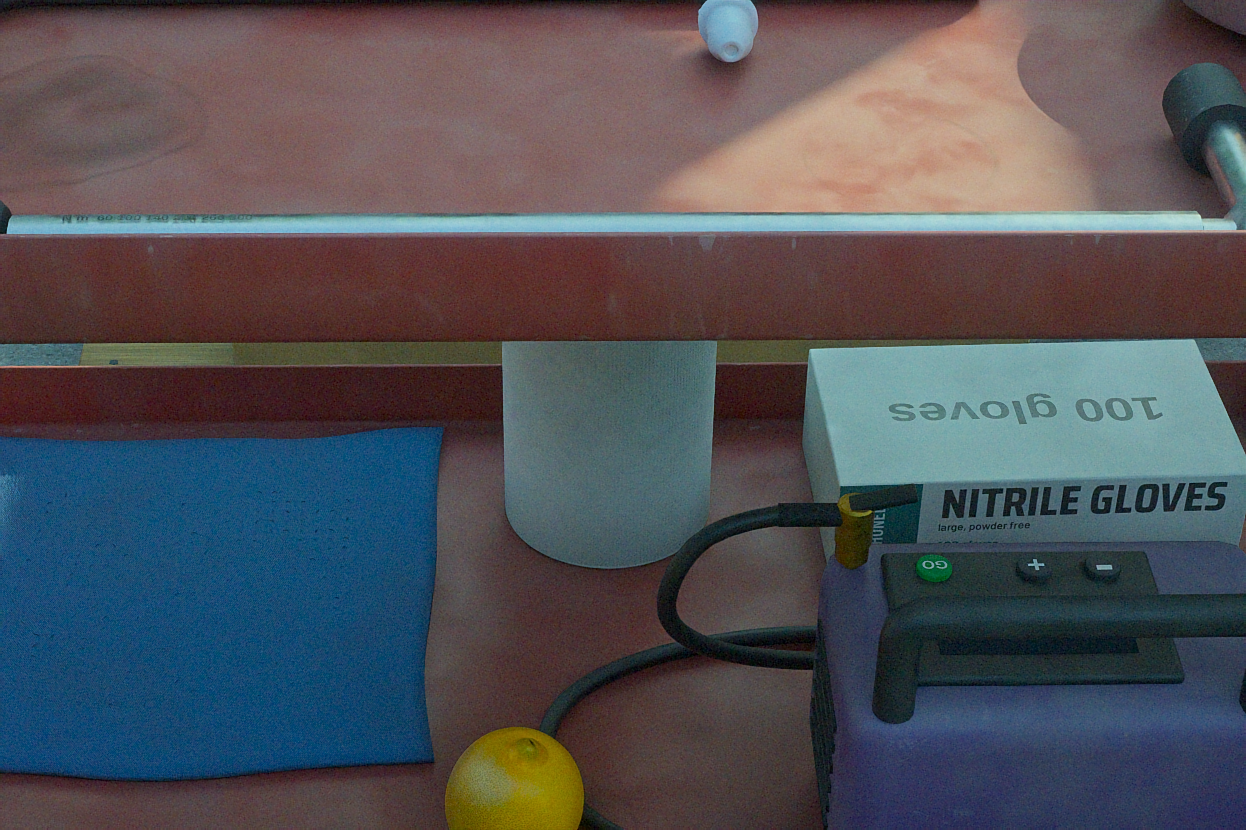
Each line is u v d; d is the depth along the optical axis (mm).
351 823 1138
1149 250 811
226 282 807
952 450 1267
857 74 979
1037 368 1327
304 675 1212
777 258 808
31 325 814
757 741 1187
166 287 807
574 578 1283
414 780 1162
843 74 979
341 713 1189
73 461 1346
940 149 933
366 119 944
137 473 1339
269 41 994
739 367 1370
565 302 816
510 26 1008
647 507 1269
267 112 947
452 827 1090
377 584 1267
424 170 914
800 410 1389
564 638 1245
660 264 808
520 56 987
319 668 1216
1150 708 1025
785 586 1281
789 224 832
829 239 804
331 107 951
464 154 924
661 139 935
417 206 893
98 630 1237
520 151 926
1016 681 1030
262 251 800
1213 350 2342
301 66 977
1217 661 1046
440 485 1345
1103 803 1042
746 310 820
